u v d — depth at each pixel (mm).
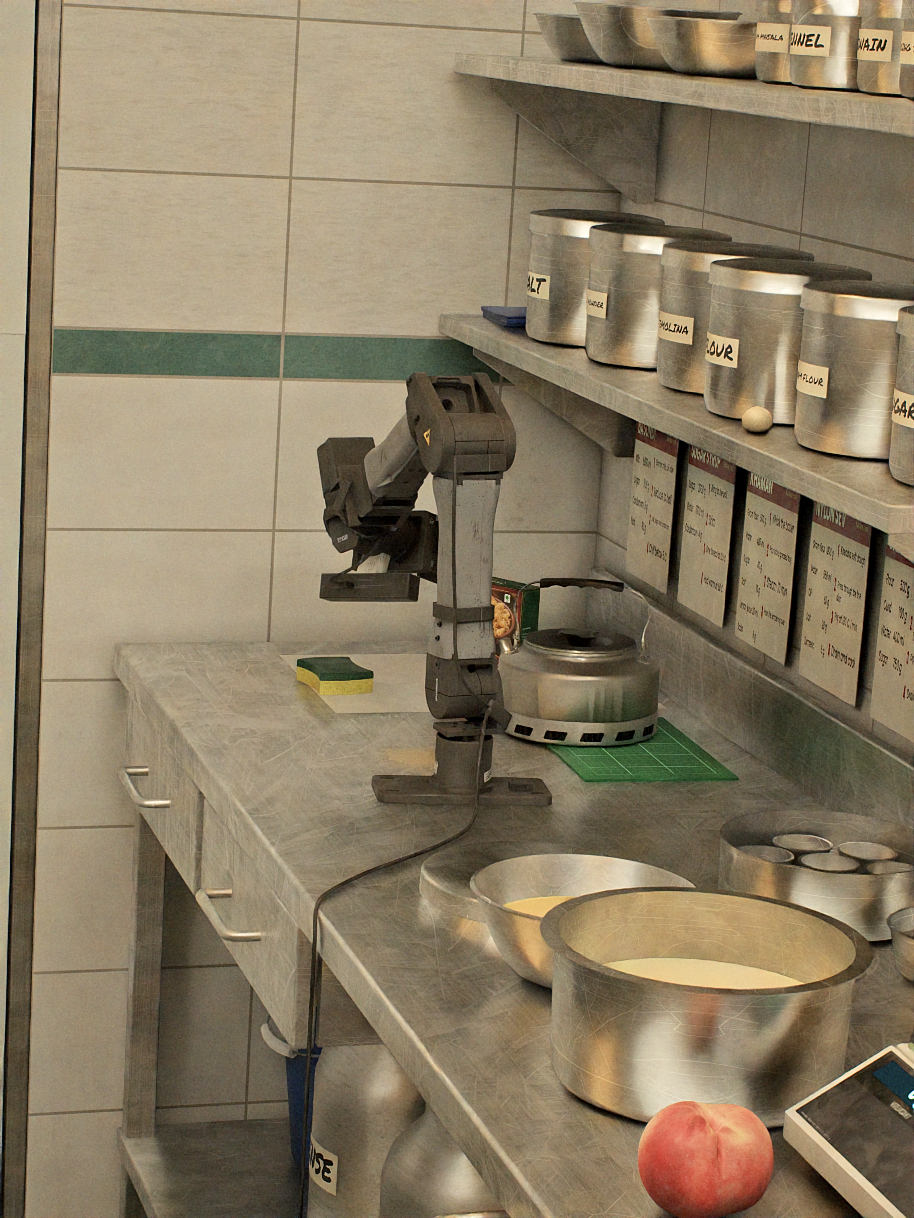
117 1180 3869
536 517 3836
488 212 3724
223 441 3688
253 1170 3677
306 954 2735
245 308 3659
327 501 3297
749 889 2661
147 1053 3736
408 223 3696
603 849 2887
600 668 3271
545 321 3383
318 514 3747
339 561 3769
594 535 3866
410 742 3258
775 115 2621
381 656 3672
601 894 2343
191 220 3614
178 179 3598
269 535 3734
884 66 2629
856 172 3068
